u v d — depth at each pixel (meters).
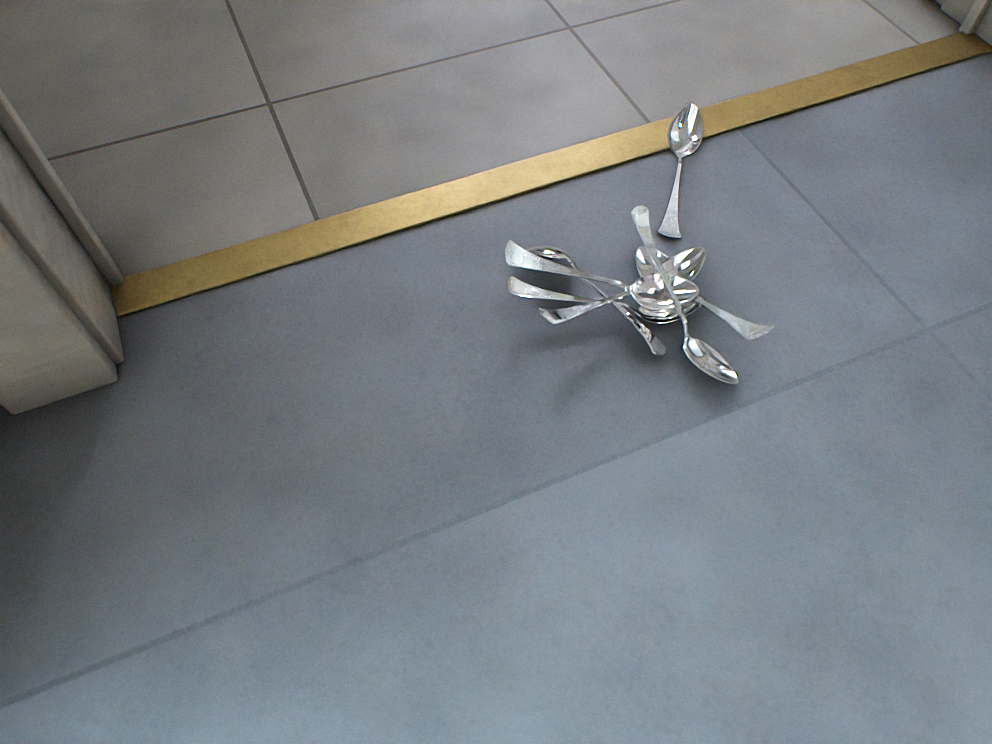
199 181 0.602
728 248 0.565
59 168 0.610
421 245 0.565
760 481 0.458
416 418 0.481
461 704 0.387
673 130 0.625
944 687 0.392
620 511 0.446
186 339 0.515
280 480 0.456
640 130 0.636
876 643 0.405
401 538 0.436
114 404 0.486
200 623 0.409
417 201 0.587
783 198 0.595
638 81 0.678
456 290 0.541
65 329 0.441
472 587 0.420
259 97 0.663
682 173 0.611
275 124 0.642
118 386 0.494
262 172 0.609
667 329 0.522
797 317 0.528
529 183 0.599
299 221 0.578
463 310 0.530
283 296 0.537
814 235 0.573
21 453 0.466
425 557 0.430
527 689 0.391
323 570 0.425
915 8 0.746
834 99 0.665
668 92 0.670
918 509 0.448
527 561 0.429
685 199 0.594
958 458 0.467
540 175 0.604
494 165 0.615
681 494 0.453
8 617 0.410
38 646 0.401
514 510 0.446
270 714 0.383
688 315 0.529
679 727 0.381
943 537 0.438
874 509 0.448
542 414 0.483
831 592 0.420
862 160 0.621
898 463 0.465
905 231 0.576
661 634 0.407
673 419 0.482
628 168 0.614
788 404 0.488
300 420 0.480
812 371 0.503
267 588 0.420
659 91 0.670
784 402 0.489
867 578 0.424
